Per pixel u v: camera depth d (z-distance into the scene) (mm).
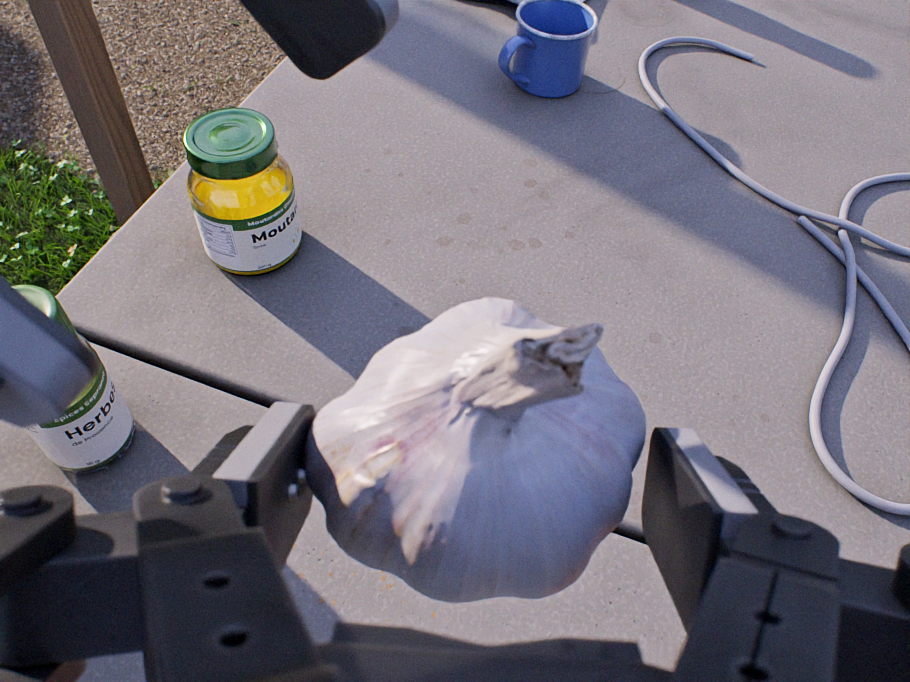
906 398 420
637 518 365
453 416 113
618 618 333
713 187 526
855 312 459
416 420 116
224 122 403
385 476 114
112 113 1154
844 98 610
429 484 111
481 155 533
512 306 130
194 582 67
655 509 132
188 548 73
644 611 336
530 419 115
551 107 575
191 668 56
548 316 442
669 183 526
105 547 90
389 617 327
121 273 444
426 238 477
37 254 1583
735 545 90
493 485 111
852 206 523
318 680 52
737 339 440
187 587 66
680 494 118
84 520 96
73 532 90
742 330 445
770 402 413
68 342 73
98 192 1682
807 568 86
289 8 119
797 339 443
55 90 1950
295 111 553
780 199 515
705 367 425
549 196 509
